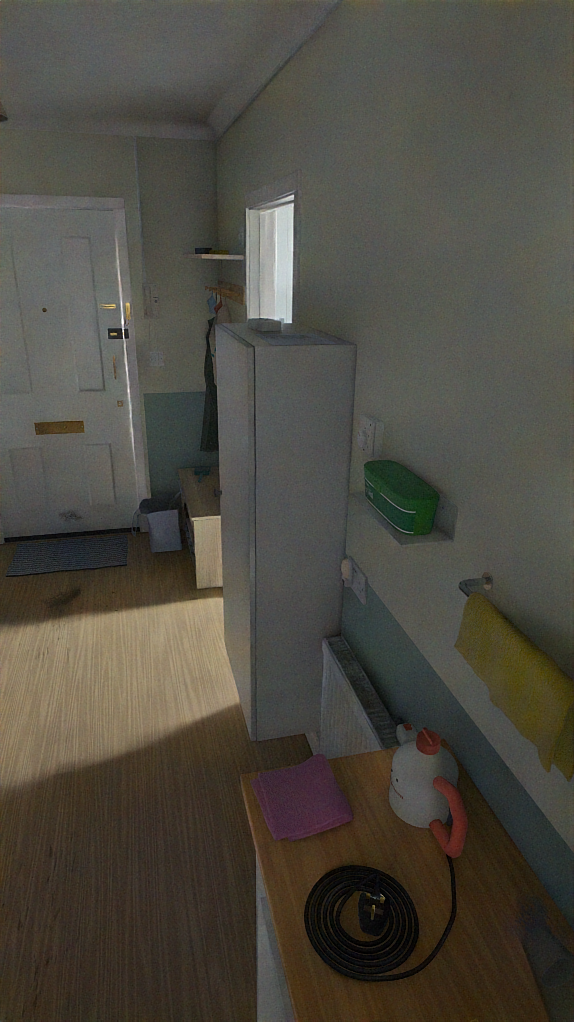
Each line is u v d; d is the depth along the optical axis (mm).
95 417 4042
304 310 2126
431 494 1229
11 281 3638
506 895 1013
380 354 1520
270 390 1654
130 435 4140
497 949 934
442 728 1354
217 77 2597
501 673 958
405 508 1223
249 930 1816
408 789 1106
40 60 2404
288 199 2307
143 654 3062
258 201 2608
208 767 2392
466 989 882
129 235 3688
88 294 3762
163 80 2654
